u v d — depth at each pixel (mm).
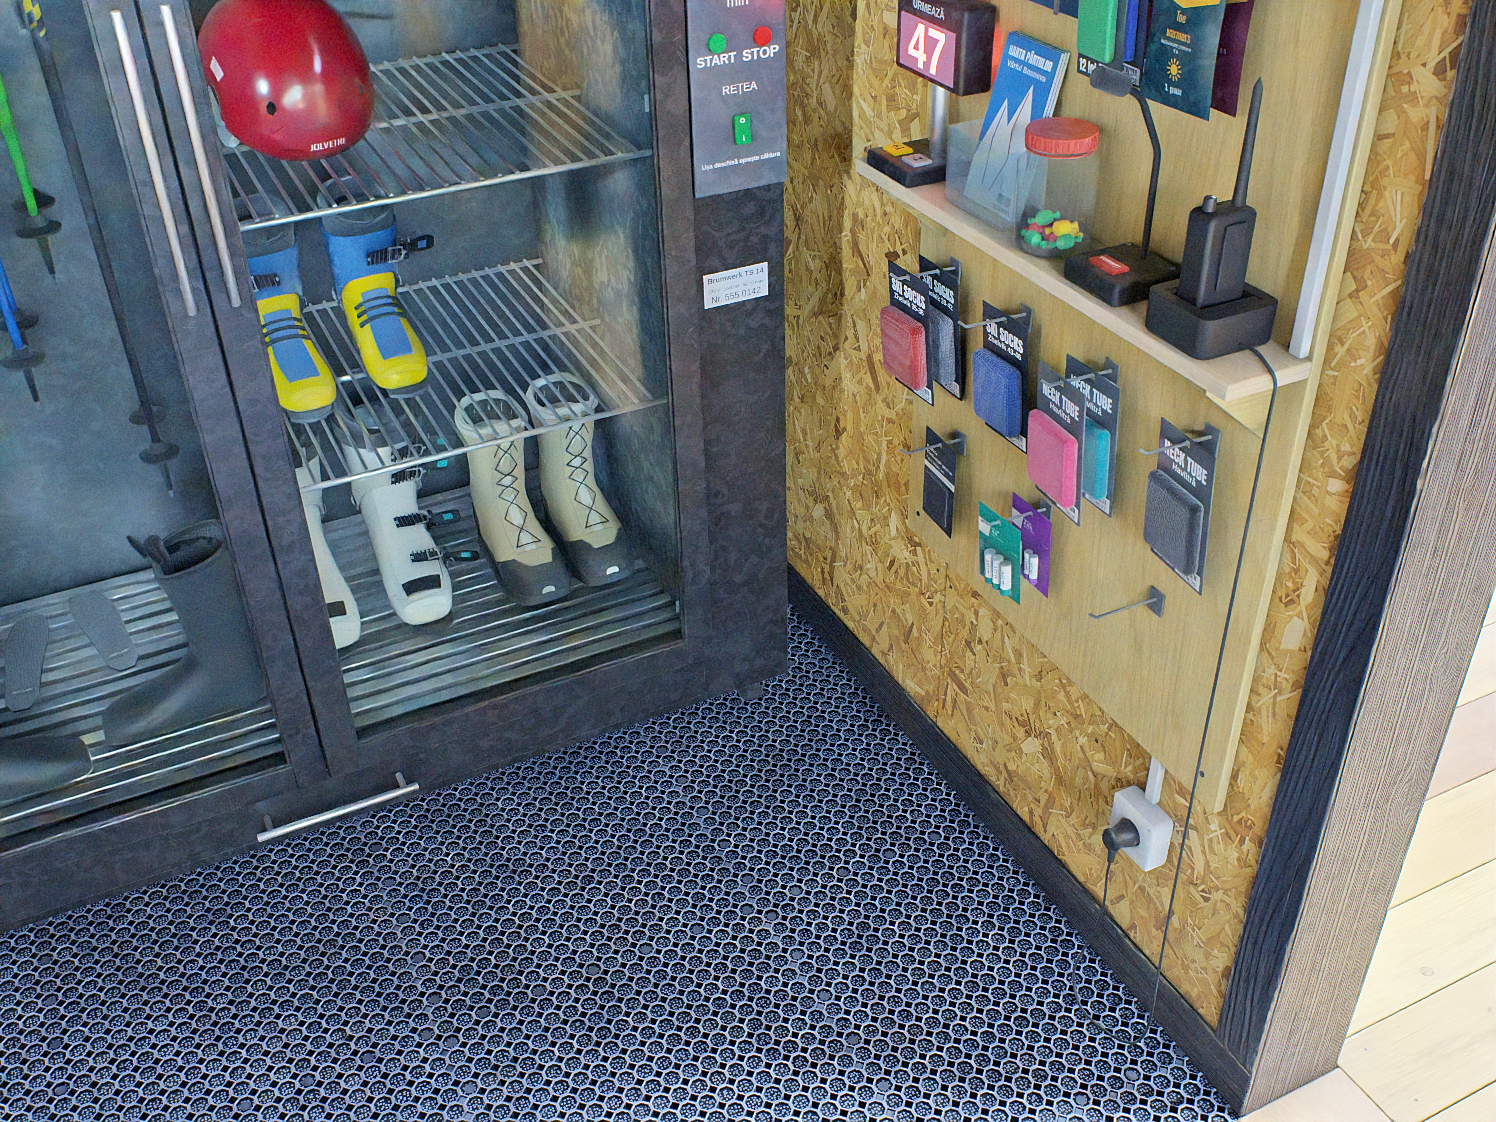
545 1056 1982
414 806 2380
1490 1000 2016
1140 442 1673
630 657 2322
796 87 2230
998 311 1802
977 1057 1966
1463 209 1209
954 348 1952
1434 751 1605
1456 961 2072
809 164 2260
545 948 2128
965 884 2212
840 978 2072
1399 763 1583
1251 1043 1809
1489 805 2323
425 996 2061
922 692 2402
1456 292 1238
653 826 2333
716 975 2083
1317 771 1563
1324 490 1452
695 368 2093
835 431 2434
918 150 1833
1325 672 1510
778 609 2449
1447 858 2233
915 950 2111
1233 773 1709
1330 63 1281
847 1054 1969
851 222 2188
